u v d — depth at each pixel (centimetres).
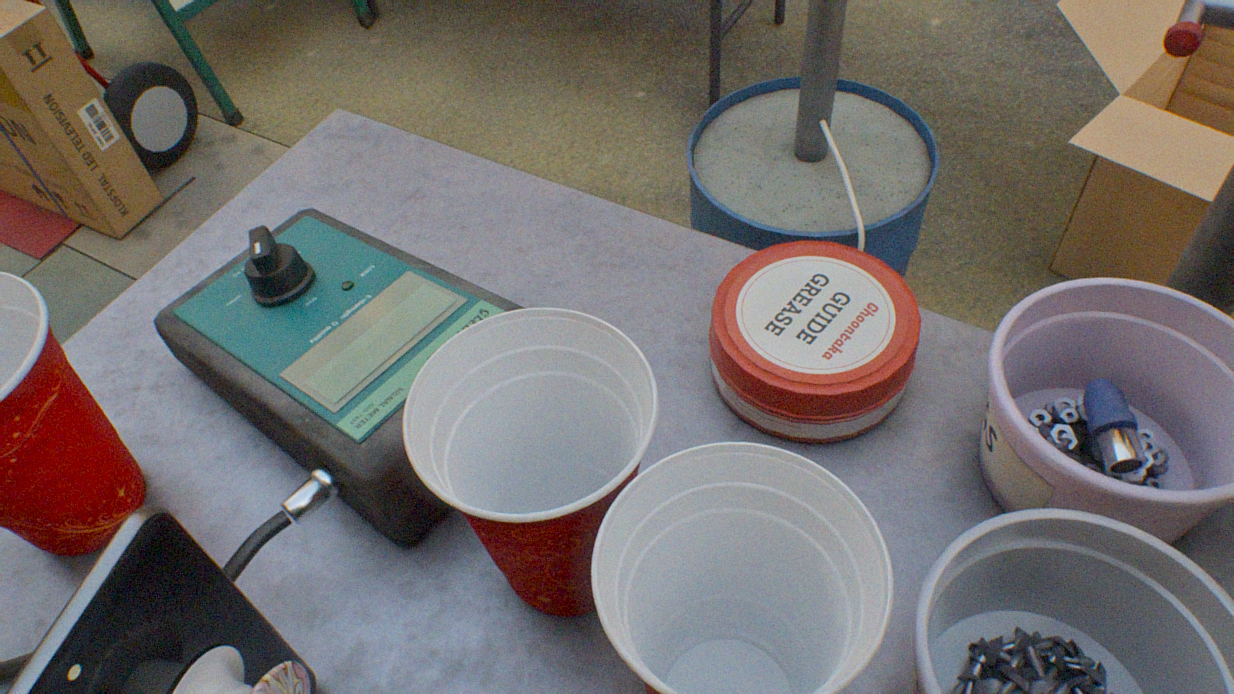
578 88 187.5
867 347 38.3
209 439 42.8
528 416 34.5
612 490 27.0
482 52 198.3
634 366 30.1
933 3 195.5
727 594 32.7
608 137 177.0
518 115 183.7
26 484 34.5
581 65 192.3
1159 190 126.0
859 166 117.2
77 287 163.7
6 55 141.1
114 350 46.7
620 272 47.1
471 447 33.1
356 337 38.4
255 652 30.2
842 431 39.1
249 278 40.8
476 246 49.2
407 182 52.9
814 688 30.3
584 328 31.2
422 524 37.8
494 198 51.4
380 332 38.2
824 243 42.1
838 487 26.3
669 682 33.9
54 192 168.3
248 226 51.7
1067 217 154.0
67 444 35.1
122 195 166.9
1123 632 32.1
